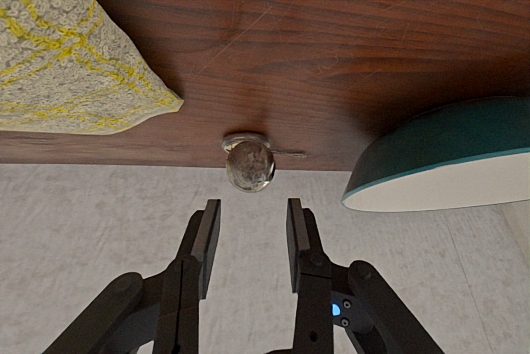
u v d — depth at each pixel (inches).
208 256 4.55
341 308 4.08
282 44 5.16
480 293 12.08
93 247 9.11
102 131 5.97
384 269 11.41
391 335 3.40
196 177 11.27
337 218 12.04
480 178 11.20
